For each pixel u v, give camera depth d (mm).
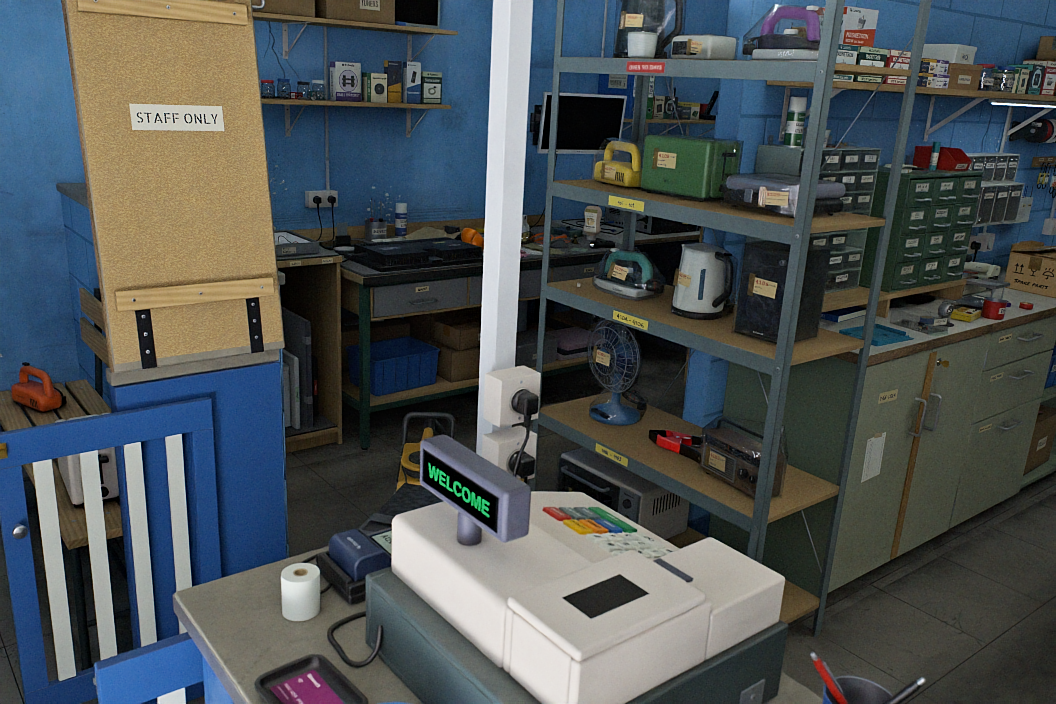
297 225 4218
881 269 2391
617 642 826
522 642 864
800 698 1033
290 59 3988
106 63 1865
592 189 2684
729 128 2739
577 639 814
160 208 1963
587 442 2875
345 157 4278
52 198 3546
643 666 861
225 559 2259
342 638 1096
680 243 4964
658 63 2405
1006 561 3242
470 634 941
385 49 4259
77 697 2082
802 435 2797
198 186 2009
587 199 2707
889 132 3230
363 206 4407
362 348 3742
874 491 2840
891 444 2826
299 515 3290
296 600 1114
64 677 2055
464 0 4453
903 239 2976
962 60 3045
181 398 2075
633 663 849
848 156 2819
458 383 4142
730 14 2676
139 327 1962
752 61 2167
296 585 1108
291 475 3608
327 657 1059
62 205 3561
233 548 2265
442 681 942
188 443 2115
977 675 2587
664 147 2568
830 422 2709
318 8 3805
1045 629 2834
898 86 2740
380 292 3725
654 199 2514
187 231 2005
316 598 1130
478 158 4756
